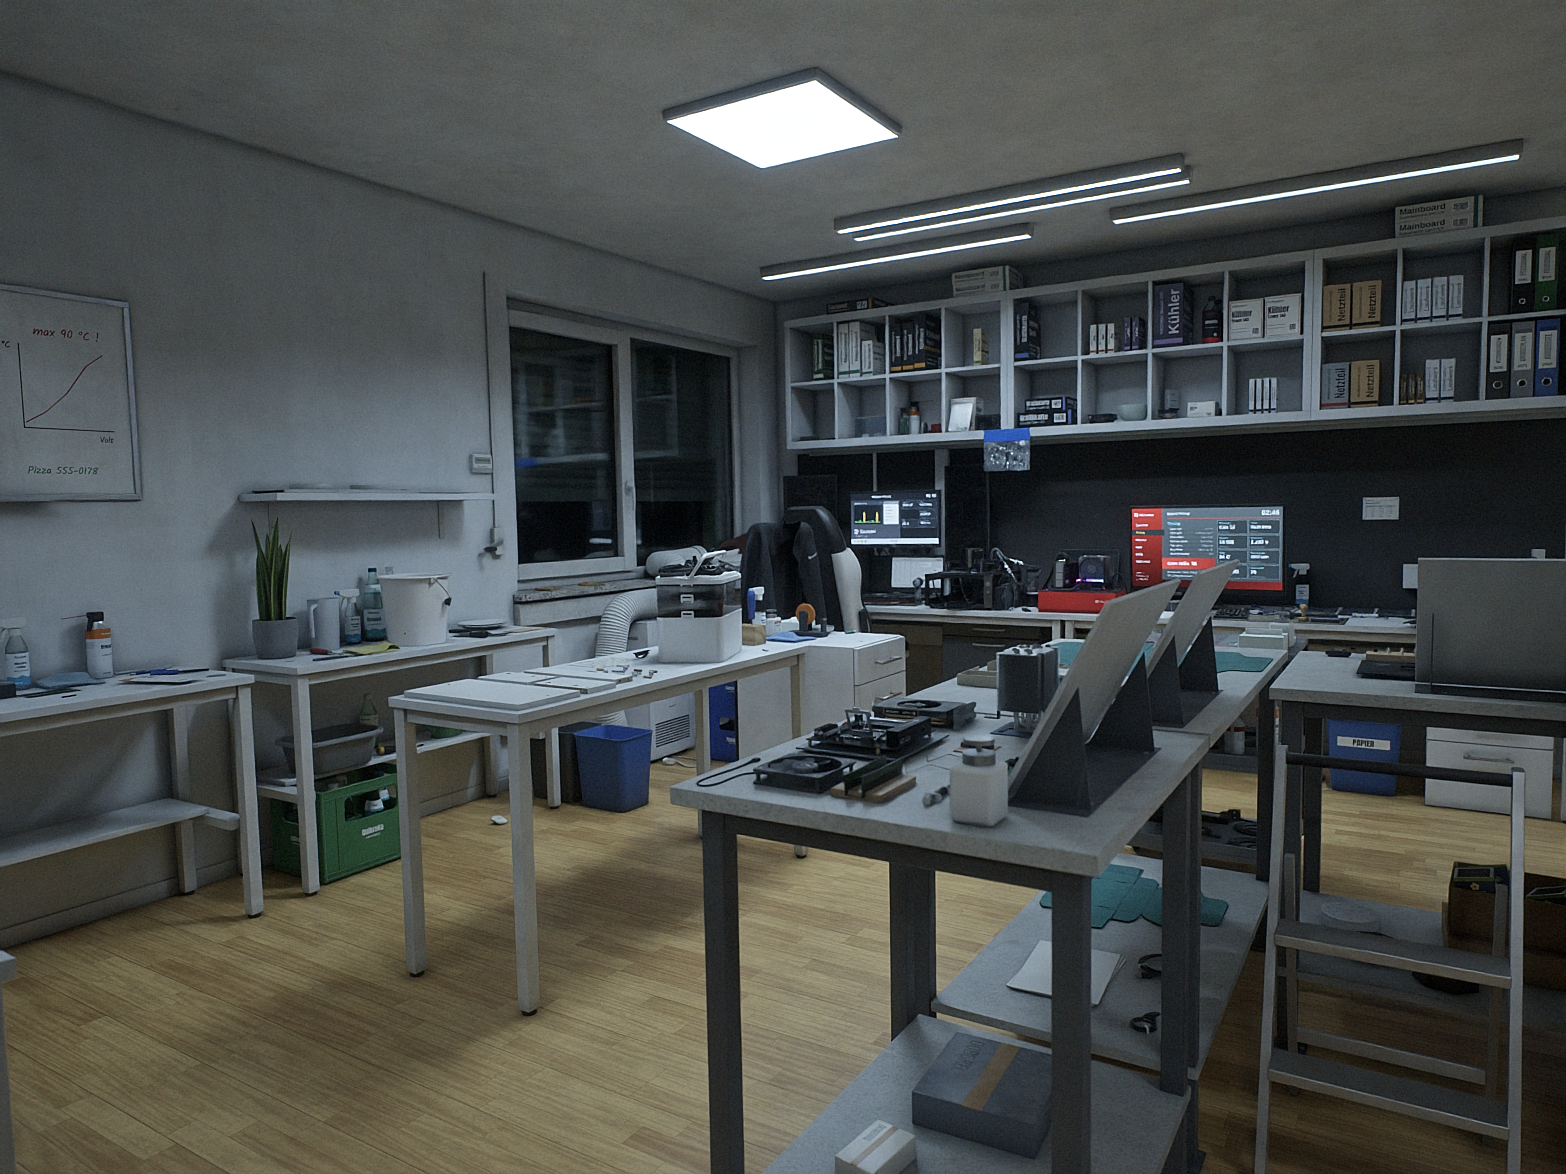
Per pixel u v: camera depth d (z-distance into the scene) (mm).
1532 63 3173
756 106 3304
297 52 2936
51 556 3162
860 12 2763
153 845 3437
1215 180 4269
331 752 3674
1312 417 4761
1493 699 2117
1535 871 3469
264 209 3711
